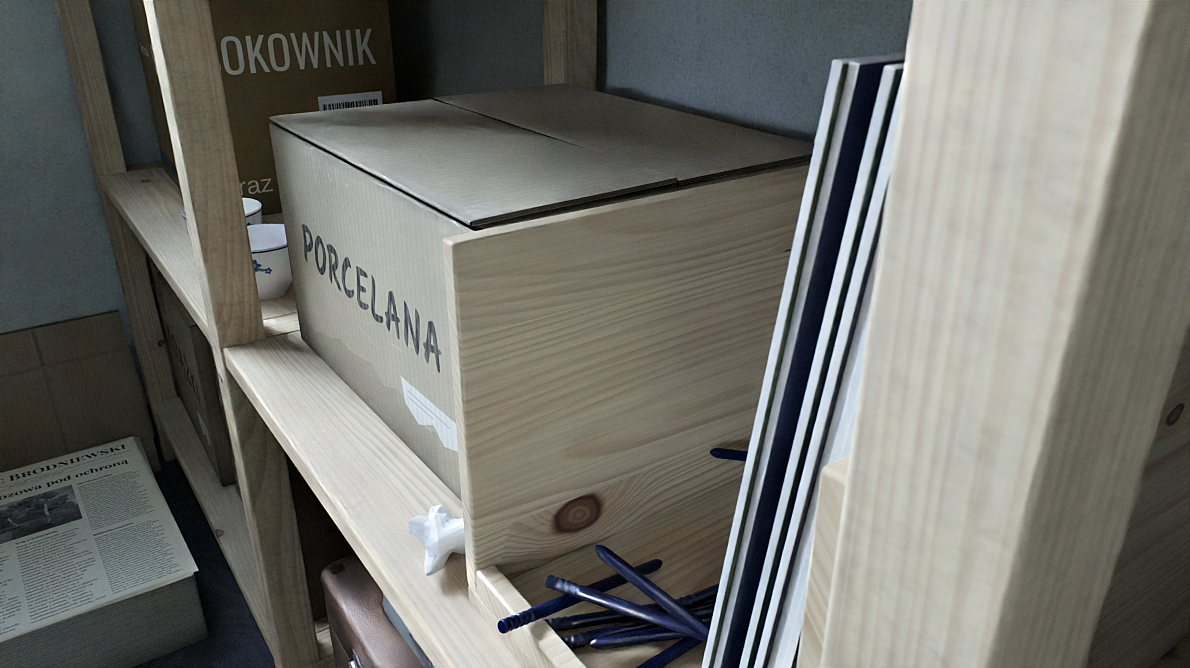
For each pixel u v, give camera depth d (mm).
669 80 886
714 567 524
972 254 154
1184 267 155
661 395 532
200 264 798
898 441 178
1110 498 173
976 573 169
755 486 296
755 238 531
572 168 588
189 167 750
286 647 975
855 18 688
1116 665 433
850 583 199
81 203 1431
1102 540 179
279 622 959
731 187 506
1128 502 180
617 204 473
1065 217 139
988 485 162
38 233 1411
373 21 1174
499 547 499
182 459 1379
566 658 435
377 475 631
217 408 1264
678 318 517
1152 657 466
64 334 1463
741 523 305
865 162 228
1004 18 139
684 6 843
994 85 143
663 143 659
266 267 890
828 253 253
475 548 489
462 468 473
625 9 916
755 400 585
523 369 465
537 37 1066
